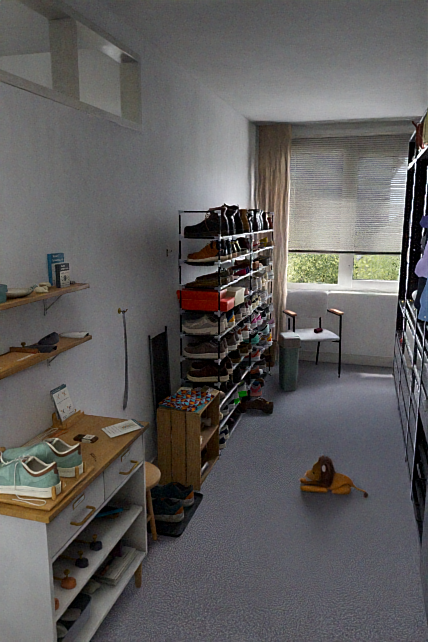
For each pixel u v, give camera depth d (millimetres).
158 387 3281
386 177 5334
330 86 3905
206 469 3334
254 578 2384
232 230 3483
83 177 2319
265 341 5029
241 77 3656
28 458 1598
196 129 3761
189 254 3473
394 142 5253
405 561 2503
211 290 3516
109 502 2290
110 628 2093
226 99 4353
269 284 5701
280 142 5481
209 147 4084
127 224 2770
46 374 2131
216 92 4105
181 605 2218
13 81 1827
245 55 3152
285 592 2296
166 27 2685
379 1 2352
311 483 3207
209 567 2457
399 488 3173
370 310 5672
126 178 2728
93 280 2457
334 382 5183
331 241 5608
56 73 2212
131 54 2689
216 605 2218
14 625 1648
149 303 3115
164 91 3152
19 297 1760
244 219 3894
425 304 2694
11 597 1629
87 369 2450
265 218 4767
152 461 3273
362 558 2525
